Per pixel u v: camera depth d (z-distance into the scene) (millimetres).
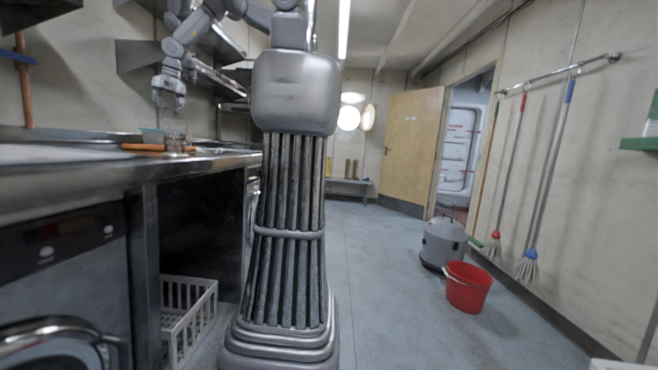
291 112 696
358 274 1596
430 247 1698
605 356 1009
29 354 345
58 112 789
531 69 1546
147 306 567
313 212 787
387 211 3354
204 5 753
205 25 771
